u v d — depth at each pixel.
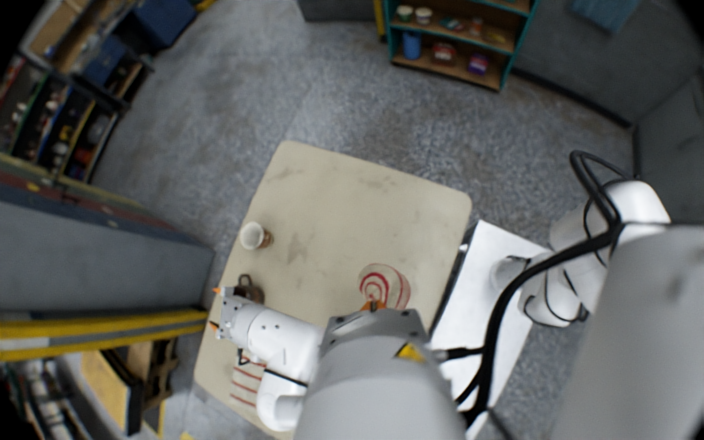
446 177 1.486
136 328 0.990
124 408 0.944
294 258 0.765
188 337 1.572
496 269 0.784
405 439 0.057
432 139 1.546
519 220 1.364
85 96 1.892
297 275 0.754
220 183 1.756
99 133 2.136
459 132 1.526
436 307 0.673
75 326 0.636
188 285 1.464
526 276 0.117
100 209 0.998
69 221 0.630
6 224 0.362
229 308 0.356
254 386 0.707
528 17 0.887
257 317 0.321
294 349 0.277
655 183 0.967
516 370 1.204
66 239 0.629
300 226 0.781
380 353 0.101
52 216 0.550
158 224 1.470
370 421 0.065
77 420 1.670
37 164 1.561
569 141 1.387
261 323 0.311
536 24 1.054
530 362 1.197
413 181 0.750
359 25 1.865
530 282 0.515
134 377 1.078
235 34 2.168
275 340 0.290
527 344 1.223
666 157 0.875
